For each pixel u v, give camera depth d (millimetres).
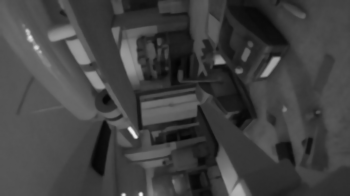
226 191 3739
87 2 351
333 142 294
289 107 477
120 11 5033
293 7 344
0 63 771
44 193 1028
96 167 62
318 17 289
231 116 795
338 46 252
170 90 1072
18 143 898
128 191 3671
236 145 63
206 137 81
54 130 1484
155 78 6944
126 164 4132
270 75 560
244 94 761
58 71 581
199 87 843
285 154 478
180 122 7145
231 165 55
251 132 768
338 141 277
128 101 774
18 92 995
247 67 522
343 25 220
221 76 847
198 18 3954
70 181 50
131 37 4943
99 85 579
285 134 508
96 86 584
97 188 60
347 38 219
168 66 6148
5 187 602
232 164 55
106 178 2131
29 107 1129
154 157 4773
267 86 591
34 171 1003
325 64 305
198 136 4651
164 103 2924
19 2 299
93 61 402
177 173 5947
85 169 56
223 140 66
